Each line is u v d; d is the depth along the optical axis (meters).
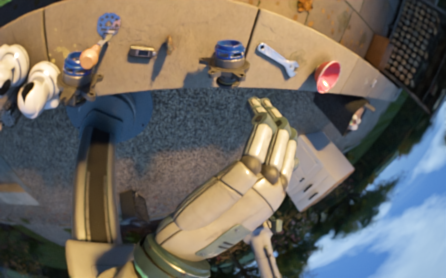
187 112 1.086
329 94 1.313
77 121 0.692
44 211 0.999
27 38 0.127
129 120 0.771
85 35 0.225
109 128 0.724
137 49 0.302
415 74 1.369
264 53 0.451
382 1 1.028
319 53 0.546
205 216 0.092
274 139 0.124
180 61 0.382
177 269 0.080
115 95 0.654
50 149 0.709
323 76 0.623
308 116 1.815
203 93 1.035
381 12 1.157
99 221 0.420
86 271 0.176
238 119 1.347
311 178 1.896
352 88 0.866
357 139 4.465
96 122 0.662
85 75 0.218
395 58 1.517
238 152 1.703
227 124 1.335
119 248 0.291
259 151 0.104
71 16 0.177
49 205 0.994
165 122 1.063
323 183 1.737
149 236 0.103
